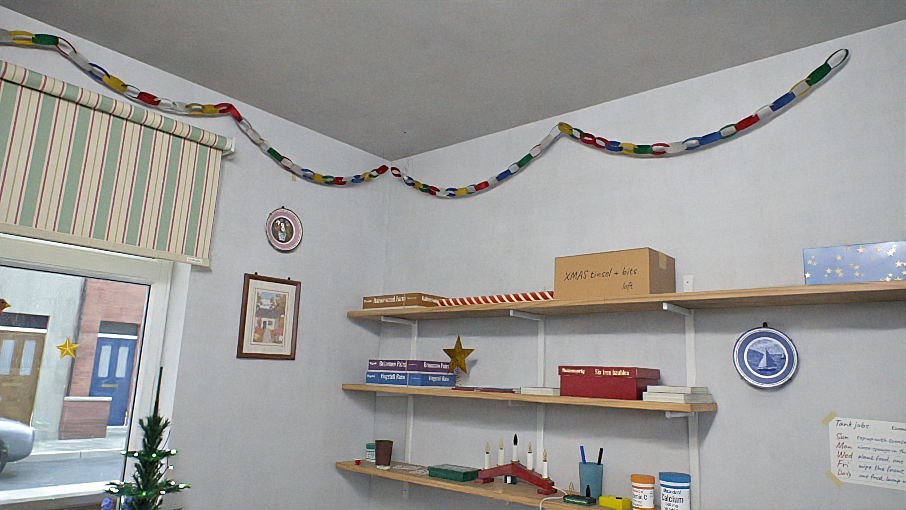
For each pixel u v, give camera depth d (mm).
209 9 1634
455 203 2450
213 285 2045
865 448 1455
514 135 2316
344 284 2476
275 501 2145
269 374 2175
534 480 1858
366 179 2586
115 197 1773
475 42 1744
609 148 1991
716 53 1752
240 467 2057
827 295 1408
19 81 1587
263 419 2140
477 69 1896
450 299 2195
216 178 2017
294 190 2333
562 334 2034
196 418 1958
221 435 2017
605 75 1902
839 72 1635
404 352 2486
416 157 2646
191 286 1987
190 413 1945
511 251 2230
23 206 1598
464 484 1938
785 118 1703
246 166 2184
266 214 2229
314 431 2298
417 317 2339
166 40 1798
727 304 1628
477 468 2070
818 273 1408
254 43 1796
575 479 1914
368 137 2478
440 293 2417
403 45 1775
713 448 1672
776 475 1564
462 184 2444
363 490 2449
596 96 2044
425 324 2439
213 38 1777
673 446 1741
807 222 1621
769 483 1571
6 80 1591
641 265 1673
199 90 2074
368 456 2368
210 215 1991
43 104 1651
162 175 1880
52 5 1644
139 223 1819
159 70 1975
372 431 2515
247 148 2195
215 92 2119
